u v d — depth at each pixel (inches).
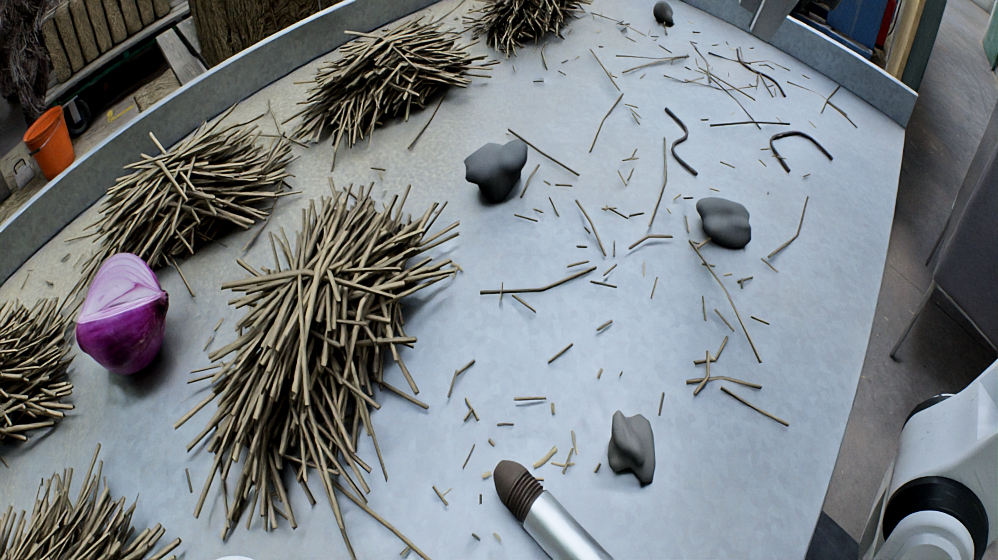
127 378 11.33
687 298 13.17
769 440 10.48
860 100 22.00
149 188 13.42
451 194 15.84
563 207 15.45
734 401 11.16
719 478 10.00
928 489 14.91
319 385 10.47
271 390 9.55
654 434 10.72
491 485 10.06
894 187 17.09
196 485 9.69
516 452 10.52
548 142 17.70
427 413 11.08
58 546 6.71
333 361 10.40
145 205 13.01
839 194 16.46
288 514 9.00
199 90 18.75
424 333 12.46
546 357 12.02
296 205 15.65
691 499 9.75
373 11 24.26
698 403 11.17
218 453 9.75
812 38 23.06
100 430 10.27
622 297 13.19
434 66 19.24
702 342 12.25
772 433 10.59
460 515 9.66
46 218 14.73
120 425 10.43
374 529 9.42
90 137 86.83
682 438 10.63
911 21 50.70
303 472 9.20
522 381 11.61
